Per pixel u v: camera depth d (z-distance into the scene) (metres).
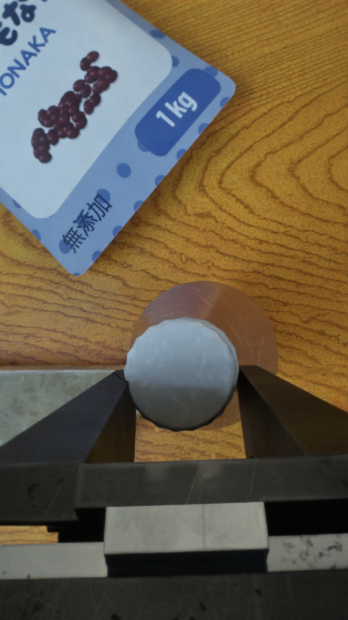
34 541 0.382
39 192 0.338
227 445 0.360
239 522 0.071
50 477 0.081
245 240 0.358
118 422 0.127
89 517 0.075
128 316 0.371
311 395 0.126
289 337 0.353
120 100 0.325
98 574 0.071
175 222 0.365
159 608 0.067
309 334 0.351
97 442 0.095
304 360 0.352
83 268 0.348
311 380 0.351
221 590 0.069
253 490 0.074
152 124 0.330
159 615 0.067
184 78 0.330
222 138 0.360
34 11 0.330
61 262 0.350
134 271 0.370
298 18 0.352
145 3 0.368
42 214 0.342
